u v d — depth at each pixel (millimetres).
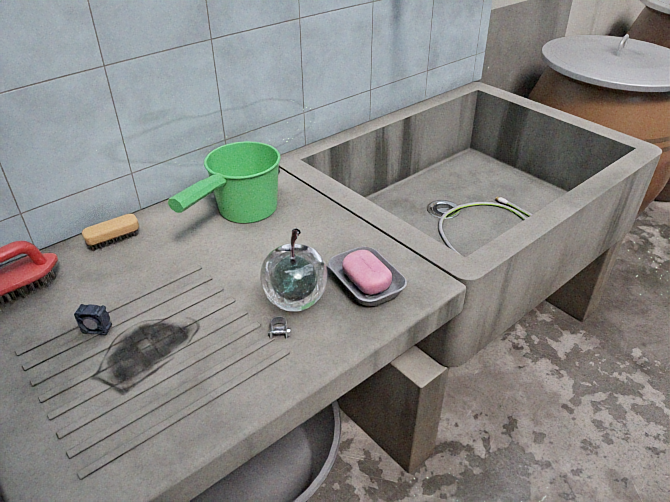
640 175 1201
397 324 811
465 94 1495
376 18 1217
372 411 1191
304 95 1189
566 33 1791
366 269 850
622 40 1456
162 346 775
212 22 972
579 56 1480
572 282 1505
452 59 1457
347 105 1286
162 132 1011
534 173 1489
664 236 1853
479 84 1551
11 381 731
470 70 1530
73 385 724
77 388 722
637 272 1705
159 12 902
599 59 1456
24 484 613
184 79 990
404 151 1435
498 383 1374
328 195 1092
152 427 671
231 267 918
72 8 813
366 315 827
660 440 1235
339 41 1180
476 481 1167
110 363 752
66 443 656
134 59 913
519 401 1329
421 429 1100
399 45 1304
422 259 931
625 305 1589
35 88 833
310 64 1159
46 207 933
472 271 904
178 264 926
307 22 1104
